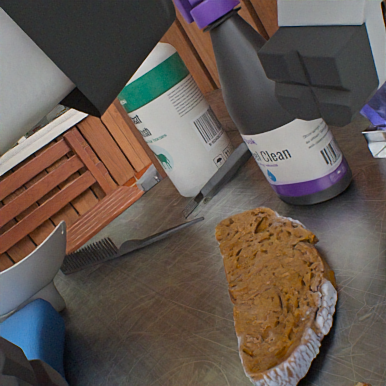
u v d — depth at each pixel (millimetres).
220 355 259
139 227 533
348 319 227
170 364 278
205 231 417
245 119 334
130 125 1045
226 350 260
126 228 558
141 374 286
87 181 2512
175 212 507
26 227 2361
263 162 353
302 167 327
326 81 76
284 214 358
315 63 74
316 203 341
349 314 230
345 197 328
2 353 63
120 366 307
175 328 309
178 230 444
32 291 381
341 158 332
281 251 291
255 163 495
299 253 278
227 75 330
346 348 213
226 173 406
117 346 332
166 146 484
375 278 241
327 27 77
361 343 210
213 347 268
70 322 415
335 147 329
